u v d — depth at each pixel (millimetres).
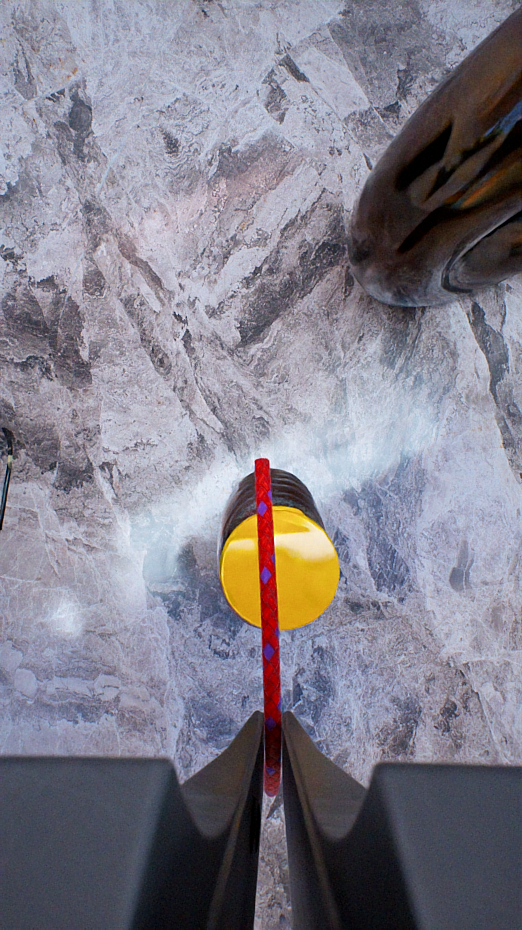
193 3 320
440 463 308
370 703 300
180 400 308
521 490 308
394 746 299
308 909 68
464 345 312
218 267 312
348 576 304
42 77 316
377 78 320
